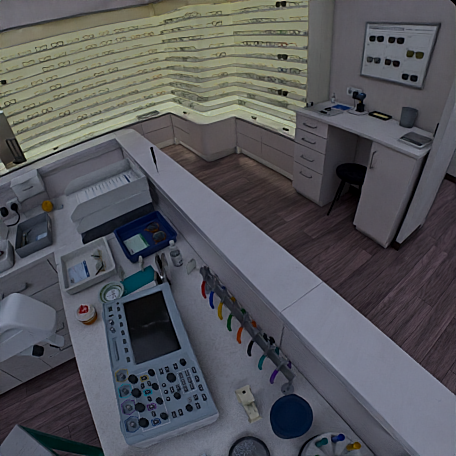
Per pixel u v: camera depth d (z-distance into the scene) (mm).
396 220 1819
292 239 2259
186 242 1042
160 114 3650
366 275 1882
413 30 1458
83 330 776
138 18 2811
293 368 639
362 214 2057
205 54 2811
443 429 325
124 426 461
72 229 1186
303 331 499
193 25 2607
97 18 2580
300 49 2025
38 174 1253
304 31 1904
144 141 1339
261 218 2509
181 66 3280
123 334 623
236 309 666
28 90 2721
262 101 2783
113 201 1061
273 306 557
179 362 567
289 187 2858
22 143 2882
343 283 1858
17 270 1019
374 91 1953
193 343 724
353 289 1807
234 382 629
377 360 430
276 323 631
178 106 3870
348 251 2084
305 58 2200
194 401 498
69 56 2772
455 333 1417
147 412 483
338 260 2027
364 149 2290
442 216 2264
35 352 391
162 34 2970
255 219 2507
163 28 3168
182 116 3435
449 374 1246
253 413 532
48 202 1298
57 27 2420
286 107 2546
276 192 2808
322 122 1997
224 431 539
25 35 2300
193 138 3419
